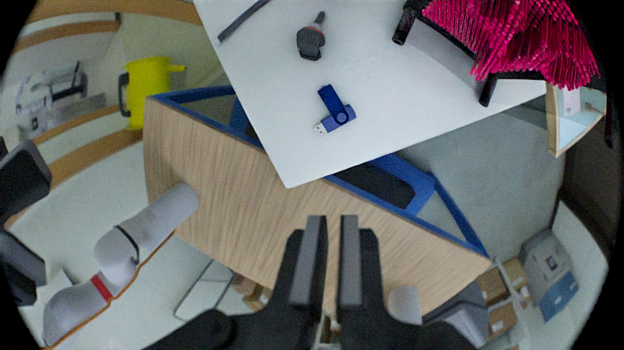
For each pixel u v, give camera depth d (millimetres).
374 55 188
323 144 246
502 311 682
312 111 232
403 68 186
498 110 167
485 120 783
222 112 1122
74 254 478
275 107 239
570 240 433
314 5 175
